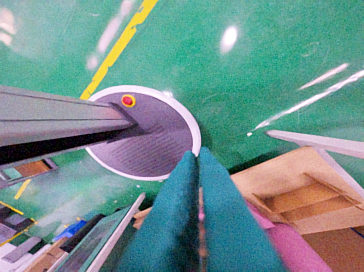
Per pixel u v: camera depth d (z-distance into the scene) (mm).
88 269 389
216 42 387
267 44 368
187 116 259
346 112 406
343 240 421
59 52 493
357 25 319
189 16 372
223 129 510
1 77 599
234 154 552
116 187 827
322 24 329
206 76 435
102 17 414
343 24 323
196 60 419
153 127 287
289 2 323
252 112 460
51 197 1066
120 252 495
